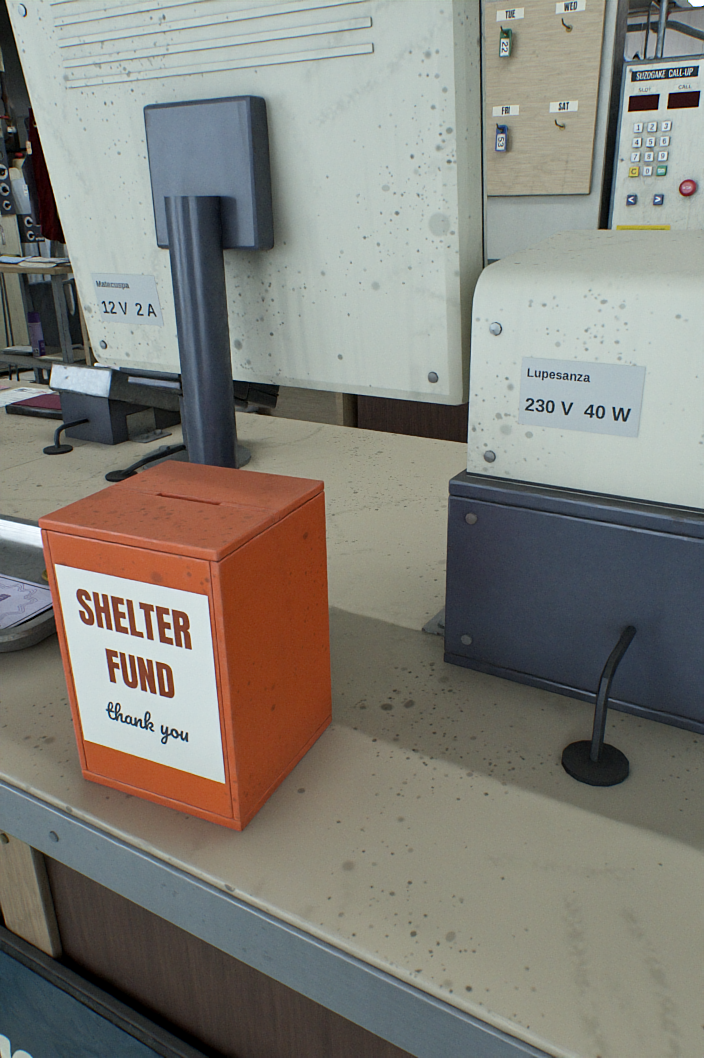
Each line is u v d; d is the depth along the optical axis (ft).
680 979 0.944
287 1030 1.307
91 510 1.147
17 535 2.143
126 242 1.795
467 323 1.498
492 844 1.145
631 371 1.261
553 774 1.282
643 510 1.296
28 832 1.306
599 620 1.394
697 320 1.190
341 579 1.953
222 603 1.037
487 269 1.367
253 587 1.103
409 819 1.194
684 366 1.220
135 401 3.081
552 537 1.387
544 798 1.231
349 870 1.105
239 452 2.894
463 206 1.399
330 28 1.349
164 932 1.404
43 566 2.028
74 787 1.272
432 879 1.088
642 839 1.149
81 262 1.893
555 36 6.425
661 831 1.163
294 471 2.738
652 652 1.363
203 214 1.508
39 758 1.340
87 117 1.692
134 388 3.063
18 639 1.621
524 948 0.986
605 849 1.133
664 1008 0.910
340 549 2.121
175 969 1.426
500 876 1.091
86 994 1.525
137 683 1.154
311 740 1.350
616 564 1.344
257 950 1.083
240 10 1.417
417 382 1.581
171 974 1.439
